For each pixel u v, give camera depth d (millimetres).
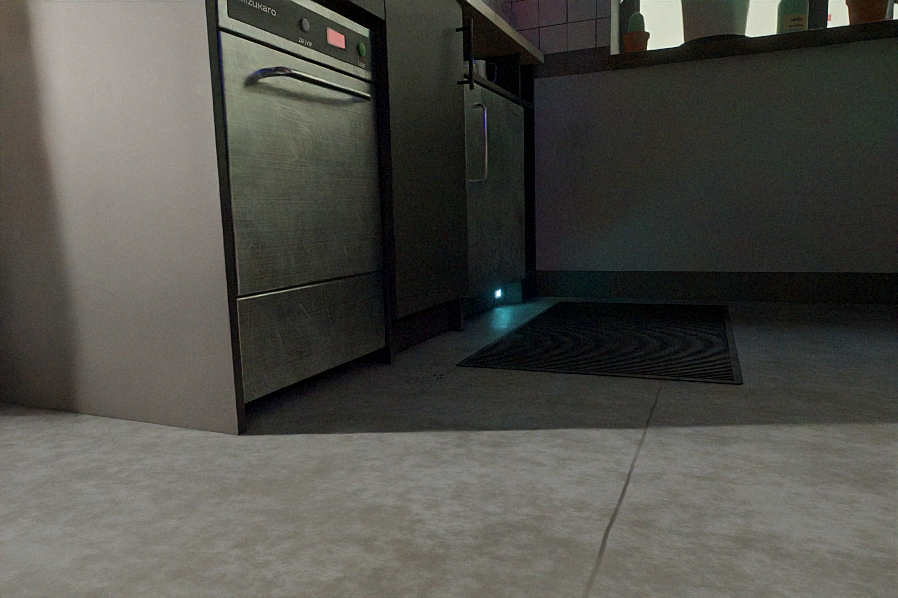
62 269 1034
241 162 927
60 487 765
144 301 971
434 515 665
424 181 1441
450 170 1575
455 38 1582
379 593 530
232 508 695
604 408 1012
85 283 1017
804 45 1950
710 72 2087
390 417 998
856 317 1768
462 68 1629
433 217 1491
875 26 1816
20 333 1099
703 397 1056
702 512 655
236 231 921
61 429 986
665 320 1780
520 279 2160
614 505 676
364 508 686
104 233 985
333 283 1162
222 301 910
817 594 511
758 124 2053
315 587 541
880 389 1072
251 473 791
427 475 769
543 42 2278
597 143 2259
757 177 2074
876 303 1991
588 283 2339
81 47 950
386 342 1358
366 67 1236
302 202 1064
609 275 2305
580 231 2325
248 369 959
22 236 1062
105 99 946
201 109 877
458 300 1715
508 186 2011
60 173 1005
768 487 709
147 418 1003
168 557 597
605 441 866
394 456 834
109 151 957
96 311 1016
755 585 525
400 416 1002
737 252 2128
